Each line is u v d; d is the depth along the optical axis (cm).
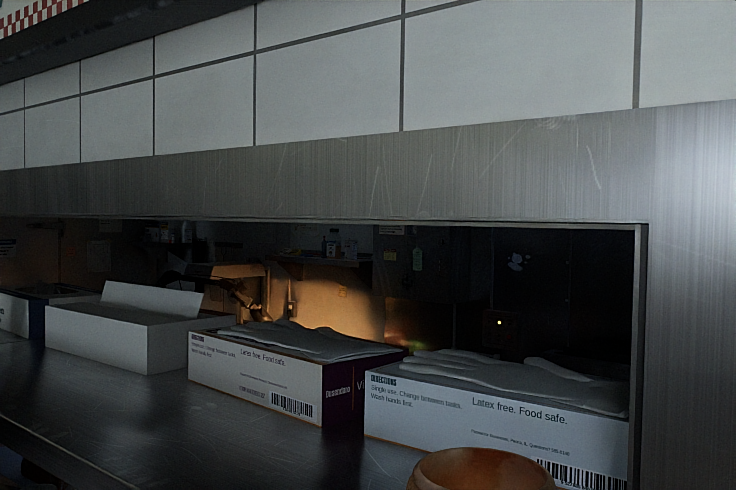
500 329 371.9
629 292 330.2
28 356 90.3
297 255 456.6
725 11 21.6
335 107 33.3
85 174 50.9
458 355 64.1
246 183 37.9
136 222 598.1
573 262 349.2
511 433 50.4
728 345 21.6
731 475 21.6
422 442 55.5
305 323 486.8
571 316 350.6
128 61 46.6
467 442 52.8
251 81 37.7
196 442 56.9
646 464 23.4
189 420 63.0
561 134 25.3
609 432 45.8
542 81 25.9
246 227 530.0
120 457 53.0
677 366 22.7
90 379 78.1
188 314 88.5
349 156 32.6
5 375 79.4
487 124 27.4
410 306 421.8
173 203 42.9
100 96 49.3
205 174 40.5
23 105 58.6
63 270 548.9
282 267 474.0
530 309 366.3
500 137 27.0
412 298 392.1
